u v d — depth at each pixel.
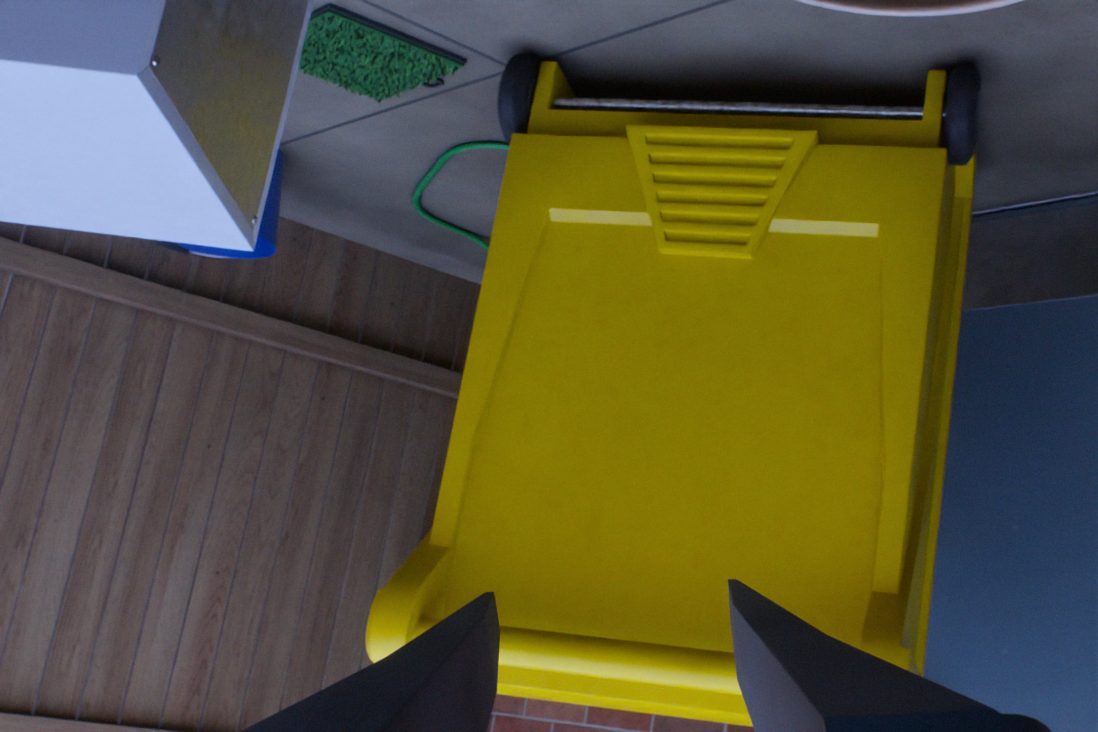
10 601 3.579
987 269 3.476
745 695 0.268
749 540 2.591
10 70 1.277
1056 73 2.813
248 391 4.028
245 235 1.672
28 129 1.415
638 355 2.741
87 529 3.714
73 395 3.727
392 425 4.302
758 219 2.746
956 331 3.083
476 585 2.667
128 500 3.788
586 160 2.866
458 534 2.703
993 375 3.379
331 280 4.226
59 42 1.263
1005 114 3.013
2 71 1.282
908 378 2.602
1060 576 3.117
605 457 2.693
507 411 2.760
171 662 3.815
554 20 2.865
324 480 4.145
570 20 2.857
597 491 2.676
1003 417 3.328
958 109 2.720
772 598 2.552
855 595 2.525
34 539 3.631
